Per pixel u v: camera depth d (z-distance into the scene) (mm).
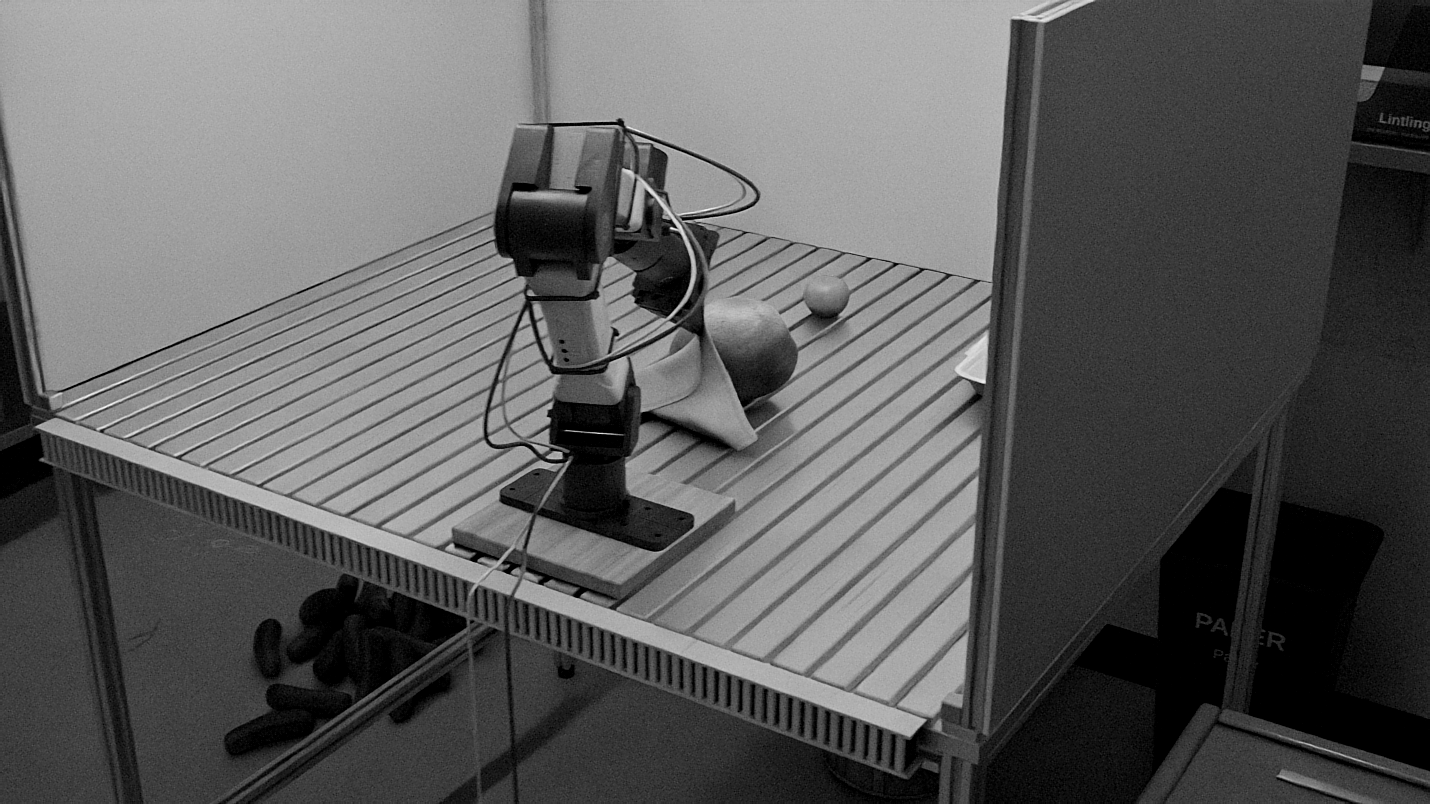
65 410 2035
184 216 2184
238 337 2237
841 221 2515
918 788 2793
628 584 1654
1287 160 1855
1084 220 1366
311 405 2048
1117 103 1369
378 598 3205
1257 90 1697
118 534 3597
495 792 2819
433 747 2930
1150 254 1527
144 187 2122
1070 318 1389
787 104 2496
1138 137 1430
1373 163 2408
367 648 3017
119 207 2097
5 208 1940
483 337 2237
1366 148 2406
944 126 2373
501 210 1501
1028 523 1415
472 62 2580
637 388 1727
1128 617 3070
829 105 2459
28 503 3720
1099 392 1494
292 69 2282
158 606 3340
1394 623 2809
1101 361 1480
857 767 2799
